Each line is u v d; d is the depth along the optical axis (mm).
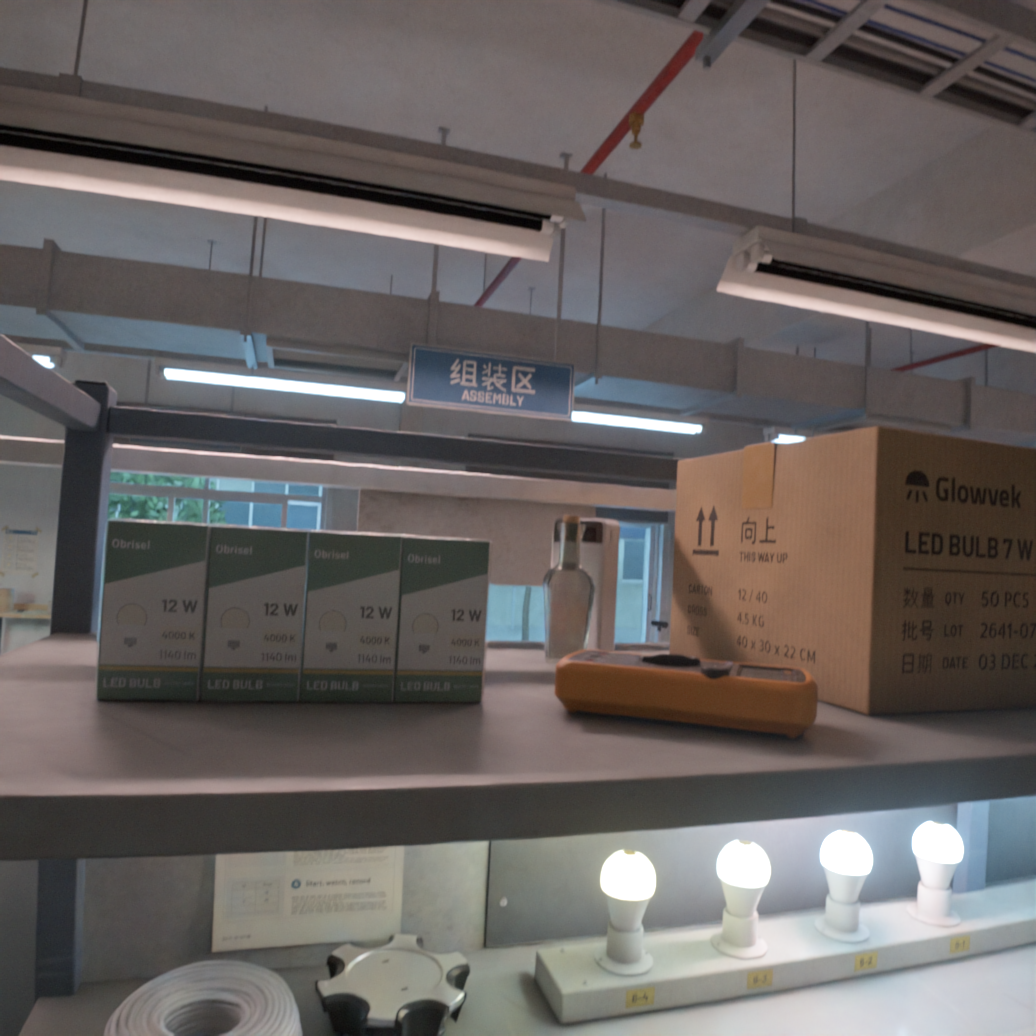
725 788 388
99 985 766
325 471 959
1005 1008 799
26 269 2207
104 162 1477
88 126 1304
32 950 846
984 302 1874
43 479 4701
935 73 1283
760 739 468
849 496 586
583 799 365
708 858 987
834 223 2964
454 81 2224
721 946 855
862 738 481
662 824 377
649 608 5981
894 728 514
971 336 2165
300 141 1457
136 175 1504
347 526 5250
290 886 836
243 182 1554
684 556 814
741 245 1819
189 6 1923
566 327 2708
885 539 560
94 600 771
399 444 867
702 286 3841
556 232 1683
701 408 3127
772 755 430
